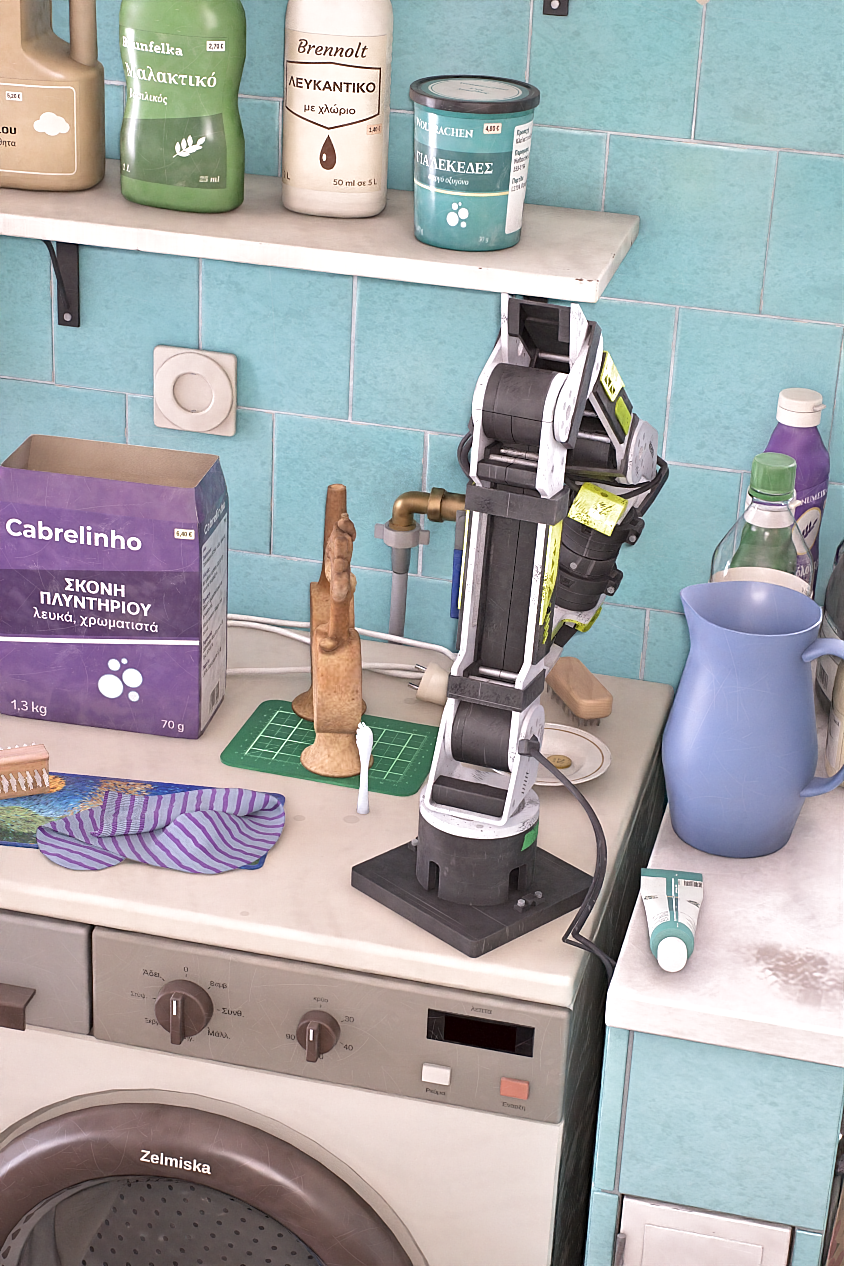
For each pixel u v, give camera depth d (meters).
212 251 2.029
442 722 1.849
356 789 2.048
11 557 2.074
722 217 2.136
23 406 2.382
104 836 1.938
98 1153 1.922
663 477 2.068
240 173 2.089
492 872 1.845
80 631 2.090
